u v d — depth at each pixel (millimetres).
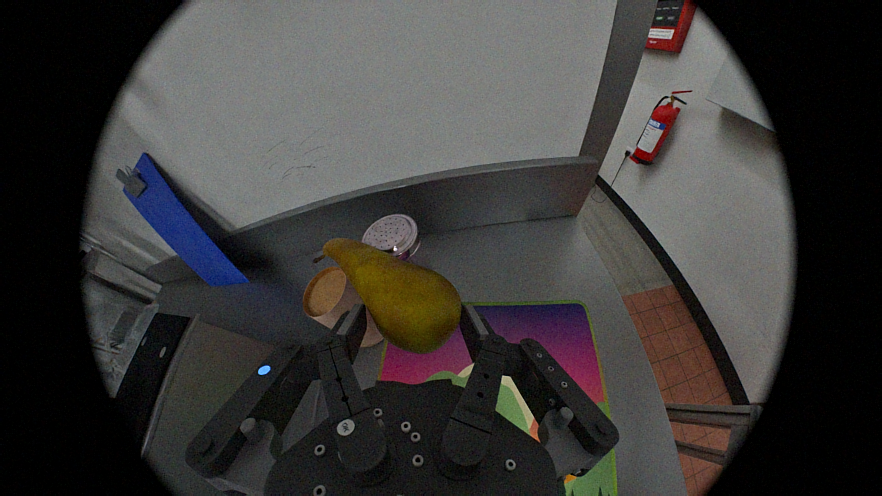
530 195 241
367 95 160
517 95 161
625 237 1150
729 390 422
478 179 222
